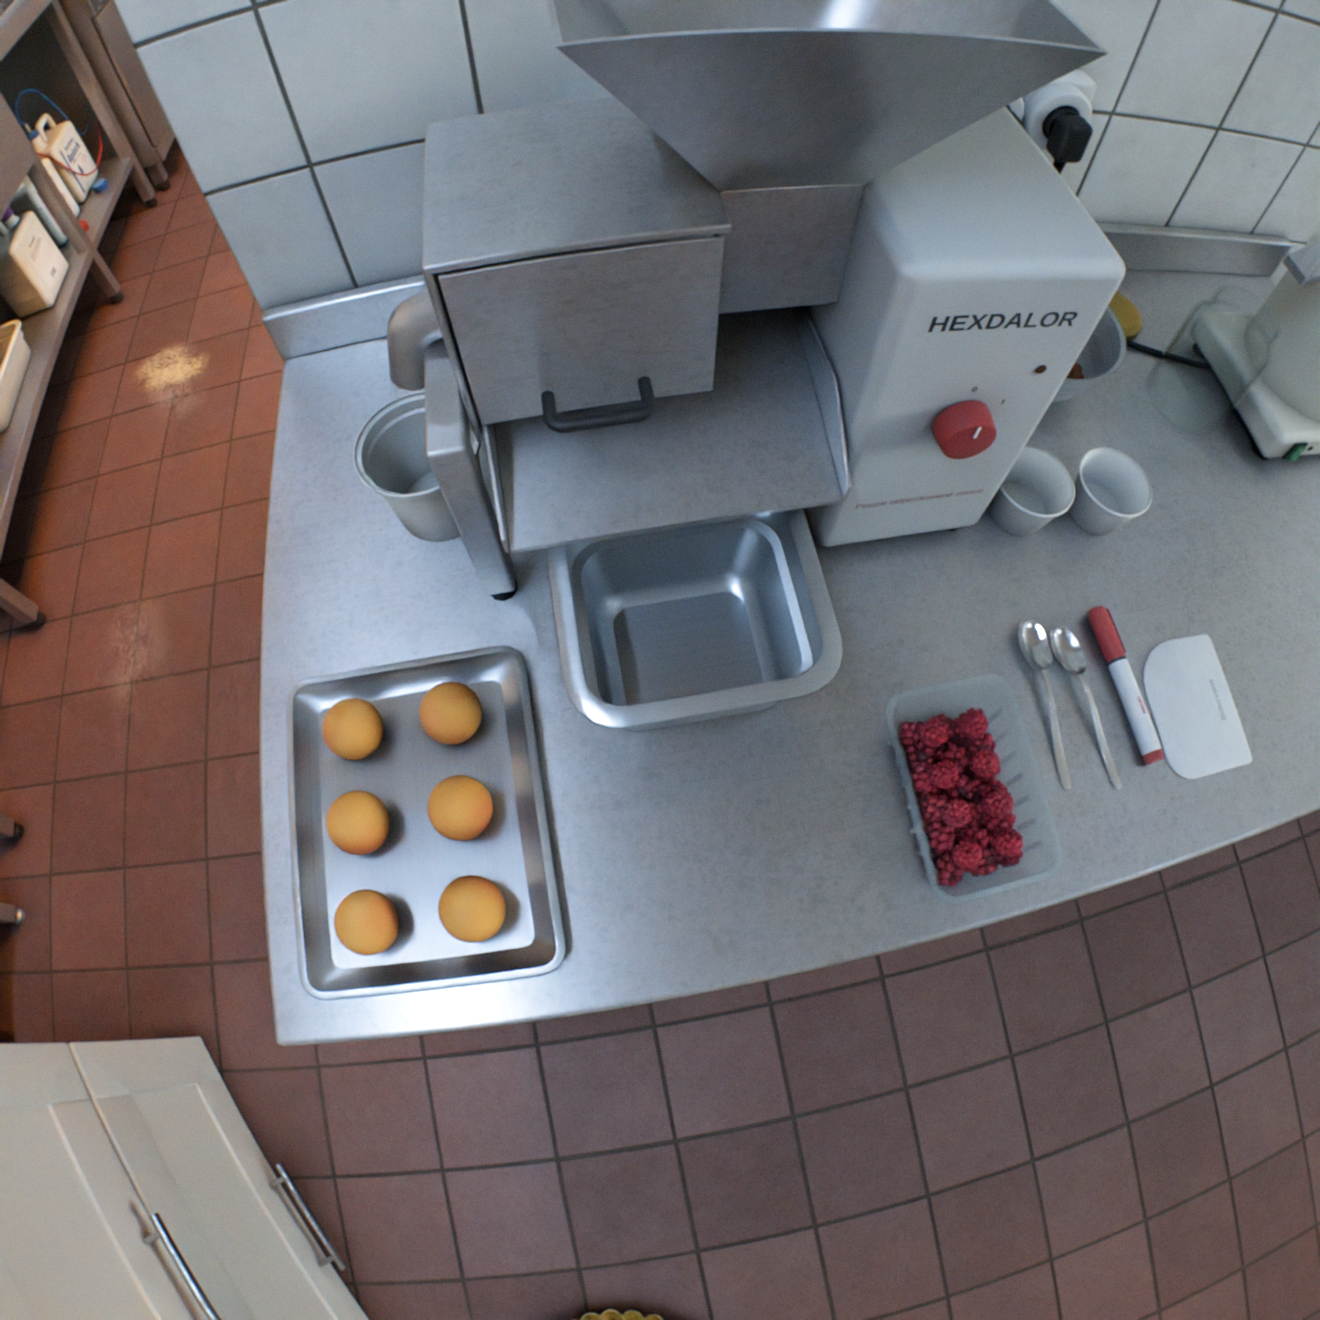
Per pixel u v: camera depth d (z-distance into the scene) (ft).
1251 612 2.042
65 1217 2.115
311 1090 3.904
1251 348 2.237
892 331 1.327
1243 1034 3.966
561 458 1.685
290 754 1.816
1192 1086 3.862
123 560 5.279
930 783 1.750
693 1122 3.899
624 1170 3.788
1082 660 1.955
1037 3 0.911
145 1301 2.156
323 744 1.872
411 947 1.684
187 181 7.284
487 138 1.309
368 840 1.678
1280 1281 3.262
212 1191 3.091
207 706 4.833
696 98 0.932
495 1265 3.544
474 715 1.805
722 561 1.992
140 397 5.936
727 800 1.835
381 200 2.004
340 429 2.269
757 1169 3.790
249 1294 2.739
